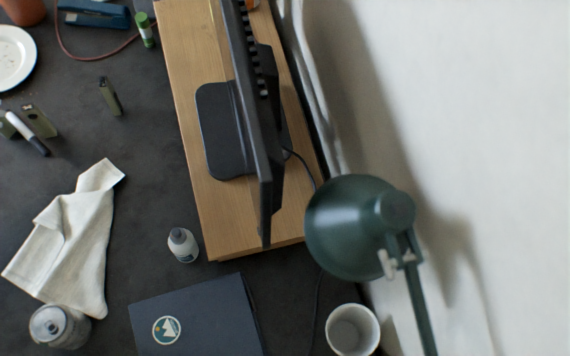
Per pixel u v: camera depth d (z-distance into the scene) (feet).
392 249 1.630
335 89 2.847
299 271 3.185
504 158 1.356
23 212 3.251
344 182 1.915
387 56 1.992
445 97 1.602
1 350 2.955
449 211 1.763
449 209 1.759
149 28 3.551
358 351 2.865
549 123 1.146
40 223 3.164
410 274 1.610
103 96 3.565
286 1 3.576
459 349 1.954
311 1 2.918
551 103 1.124
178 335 2.955
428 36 1.620
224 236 2.938
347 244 1.815
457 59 1.477
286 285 3.151
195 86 3.278
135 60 3.678
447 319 2.005
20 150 3.399
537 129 1.193
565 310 1.244
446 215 1.794
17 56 3.634
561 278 1.231
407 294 2.425
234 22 2.044
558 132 1.123
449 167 1.686
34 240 3.166
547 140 1.166
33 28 3.742
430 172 1.845
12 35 3.656
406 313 2.508
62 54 3.673
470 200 1.595
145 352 2.916
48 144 3.422
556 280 1.253
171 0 3.509
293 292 3.138
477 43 1.356
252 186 2.410
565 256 1.197
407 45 1.789
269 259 3.204
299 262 3.205
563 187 1.149
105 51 3.695
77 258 3.152
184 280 3.138
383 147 2.282
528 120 1.218
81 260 3.144
